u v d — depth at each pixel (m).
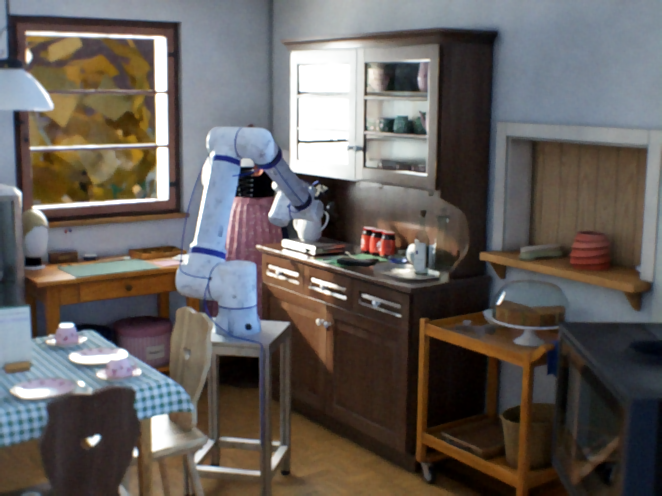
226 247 5.148
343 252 4.747
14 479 3.972
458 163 4.022
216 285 3.764
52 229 4.964
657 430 2.488
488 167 4.147
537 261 3.874
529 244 4.192
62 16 4.857
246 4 5.443
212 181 3.902
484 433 4.002
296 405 4.880
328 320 4.469
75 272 4.647
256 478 3.732
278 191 4.459
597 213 3.856
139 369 3.021
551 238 4.079
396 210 4.674
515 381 4.120
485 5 4.072
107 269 4.733
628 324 3.270
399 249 4.681
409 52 4.046
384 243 4.527
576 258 3.718
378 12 4.701
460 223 4.289
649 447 2.496
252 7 5.468
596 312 3.708
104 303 5.195
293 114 4.864
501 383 4.195
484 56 4.023
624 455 2.518
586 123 3.668
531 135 3.895
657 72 3.373
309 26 5.227
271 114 5.646
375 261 4.323
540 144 4.085
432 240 4.464
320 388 4.580
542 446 3.616
